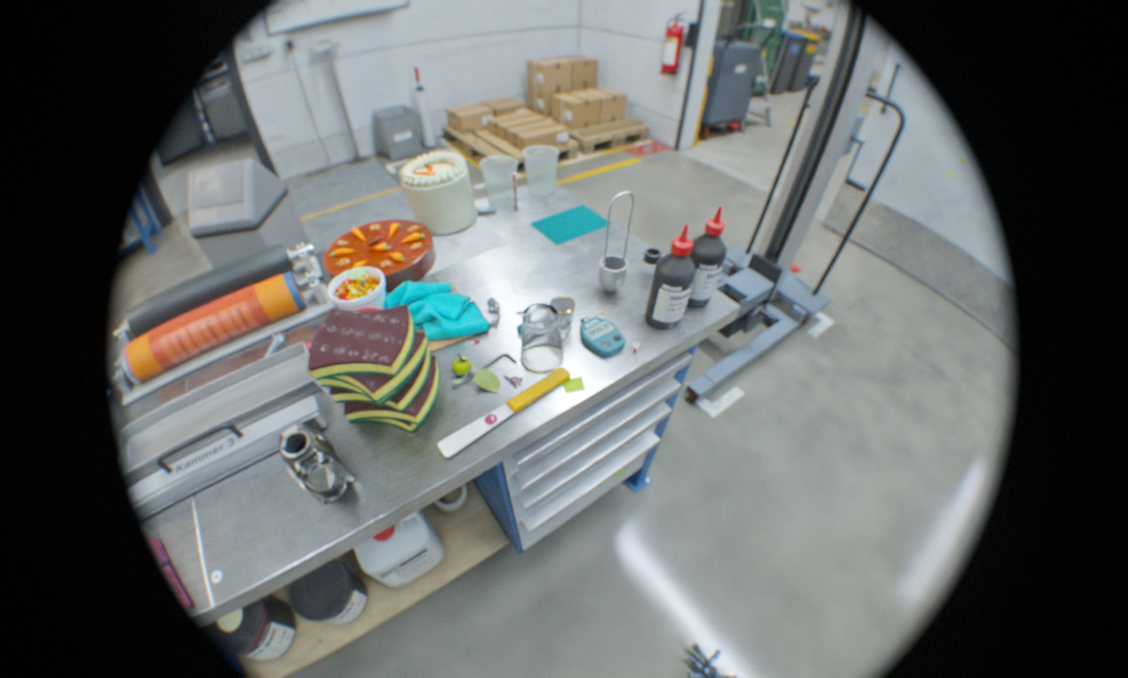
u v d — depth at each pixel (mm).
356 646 1094
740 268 2147
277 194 1721
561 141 3352
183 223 2863
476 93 3827
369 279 729
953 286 2220
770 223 1818
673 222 2774
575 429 725
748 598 1207
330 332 528
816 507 1409
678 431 1635
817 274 2400
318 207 2830
